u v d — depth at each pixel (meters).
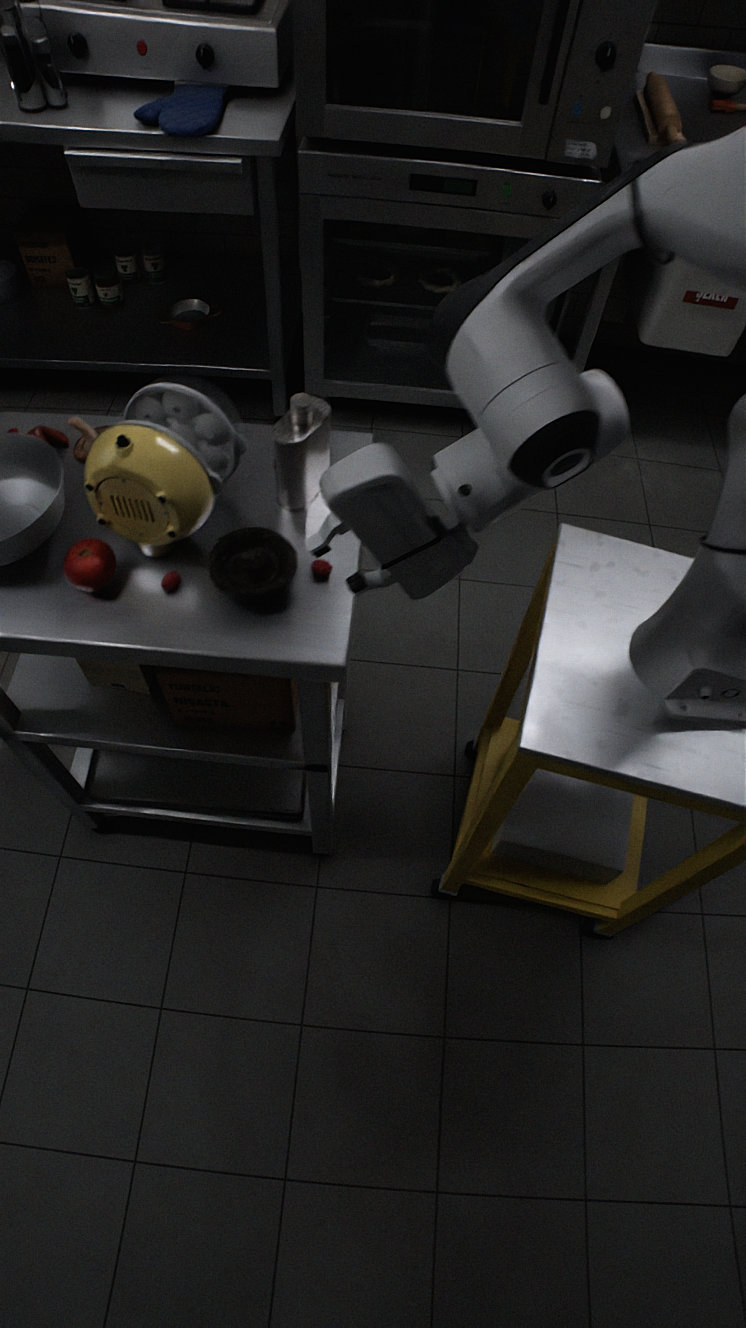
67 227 2.162
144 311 2.257
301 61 1.409
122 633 0.836
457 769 1.751
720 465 2.347
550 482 0.609
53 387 2.375
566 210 1.642
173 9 1.532
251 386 2.408
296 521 0.932
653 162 0.454
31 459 0.904
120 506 0.817
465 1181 1.314
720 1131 1.372
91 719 1.162
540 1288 1.229
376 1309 1.203
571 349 2.616
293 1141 1.336
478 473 0.652
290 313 2.276
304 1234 1.256
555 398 0.543
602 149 1.510
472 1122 1.369
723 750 0.888
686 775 0.868
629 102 1.741
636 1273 1.247
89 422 1.012
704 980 1.525
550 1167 1.332
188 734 1.159
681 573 1.027
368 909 1.575
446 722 1.812
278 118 1.574
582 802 1.381
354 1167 1.318
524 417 0.550
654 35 1.798
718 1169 1.337
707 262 0.452
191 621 0.849
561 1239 1.270
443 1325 1.196
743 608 0.757
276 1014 1.455
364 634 1.928
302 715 0.999
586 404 0.550
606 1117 1.381
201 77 1.585
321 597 0.875
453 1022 1.465
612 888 1.402
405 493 0.647
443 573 0.769
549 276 0.531
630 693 0.922
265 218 1.702
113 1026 1.421
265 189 1.637
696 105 1.758
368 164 1.588
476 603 1.997
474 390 0.574
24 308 2.252
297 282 2.372
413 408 2.387
